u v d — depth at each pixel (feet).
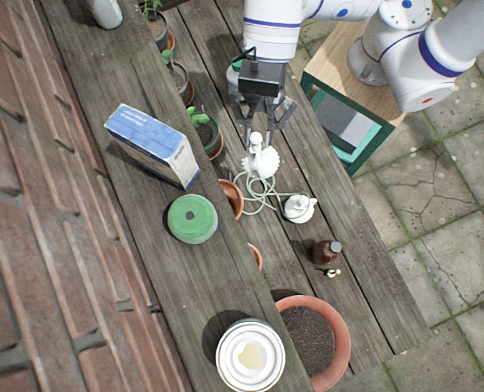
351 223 3.747
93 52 2.412
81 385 1.063
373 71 4.334
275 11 2.078
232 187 3.489
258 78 2.026
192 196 1.981
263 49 2.188
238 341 1.787
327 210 3.775
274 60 2.239
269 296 2.097
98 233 1.767
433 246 6.386
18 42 1.904
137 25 2.451
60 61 2.544
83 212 1.727
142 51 2.413
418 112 6.885
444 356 6.024
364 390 5.924
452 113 6.882
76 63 2.397
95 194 2.012
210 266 2.132
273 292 3.613
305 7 2.157
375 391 5.921
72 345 1.146
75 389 1.025
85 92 2.355
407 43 3.649
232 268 2.129
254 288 2.106
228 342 1.778
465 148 6.743
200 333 2.058
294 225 3.744
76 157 2.019
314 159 3.885
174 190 2.224
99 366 1.199
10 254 1.004
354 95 4.493
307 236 3.721
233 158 3.891
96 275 1.533
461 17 3.091
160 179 2.238
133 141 1.712
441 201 6.543
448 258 6.344
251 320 1.902
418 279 6.271
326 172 3.856
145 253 2.148
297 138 3.933
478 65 7.079
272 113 2.459
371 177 6.636
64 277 1.257
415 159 6.701
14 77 1.614
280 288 3.620
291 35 2.179
